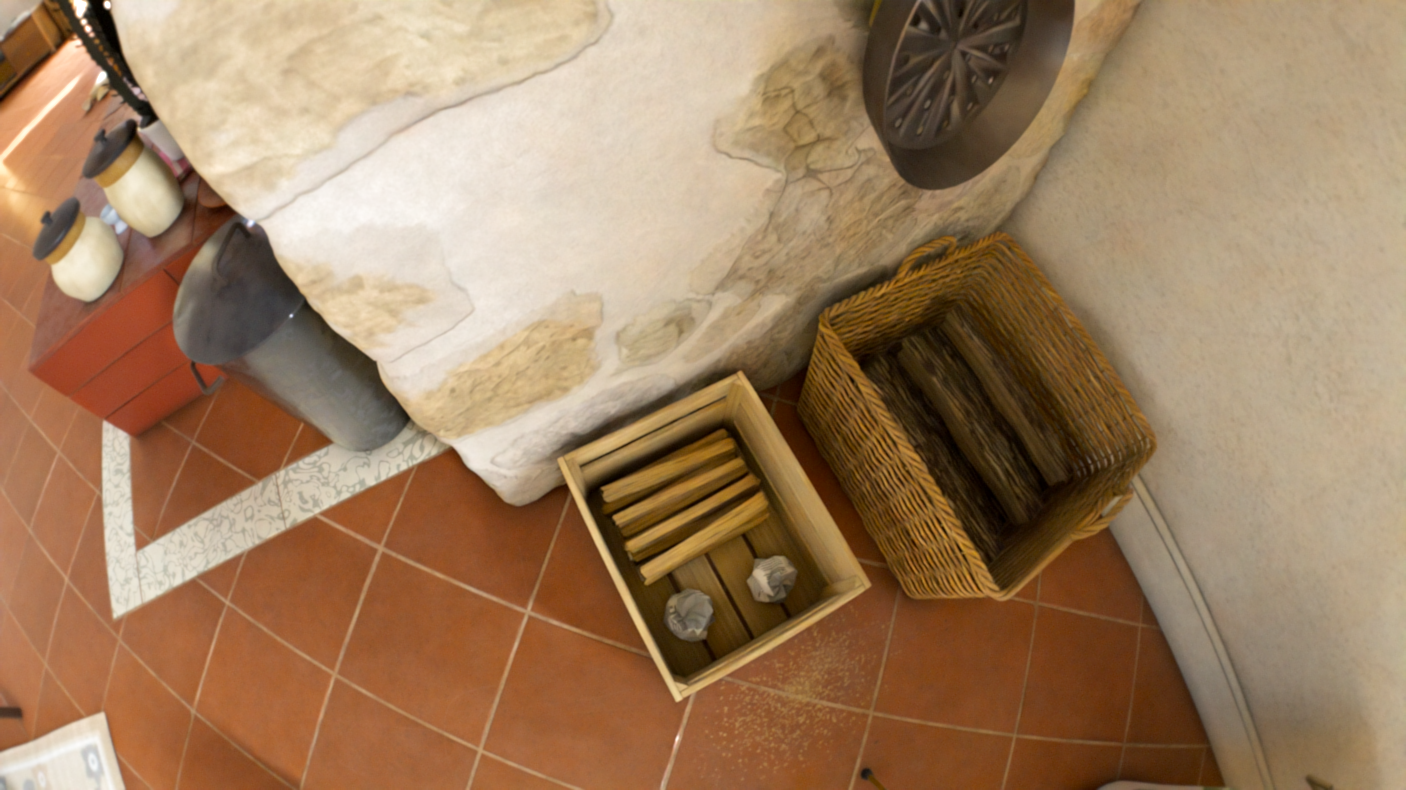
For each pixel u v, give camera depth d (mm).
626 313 604
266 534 874
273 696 750
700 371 838
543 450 768
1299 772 481
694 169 463
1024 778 738
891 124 419
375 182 313
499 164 354
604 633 849
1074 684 807
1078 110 678
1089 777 726
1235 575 653
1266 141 409
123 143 555
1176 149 550
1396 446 325
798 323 860
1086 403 814
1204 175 525
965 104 439
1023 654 836
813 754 774
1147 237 664
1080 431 846
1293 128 363
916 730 787
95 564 794
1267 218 454
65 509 833
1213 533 692
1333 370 415
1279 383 511
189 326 560
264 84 208
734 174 491
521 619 851
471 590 867
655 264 553
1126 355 790
